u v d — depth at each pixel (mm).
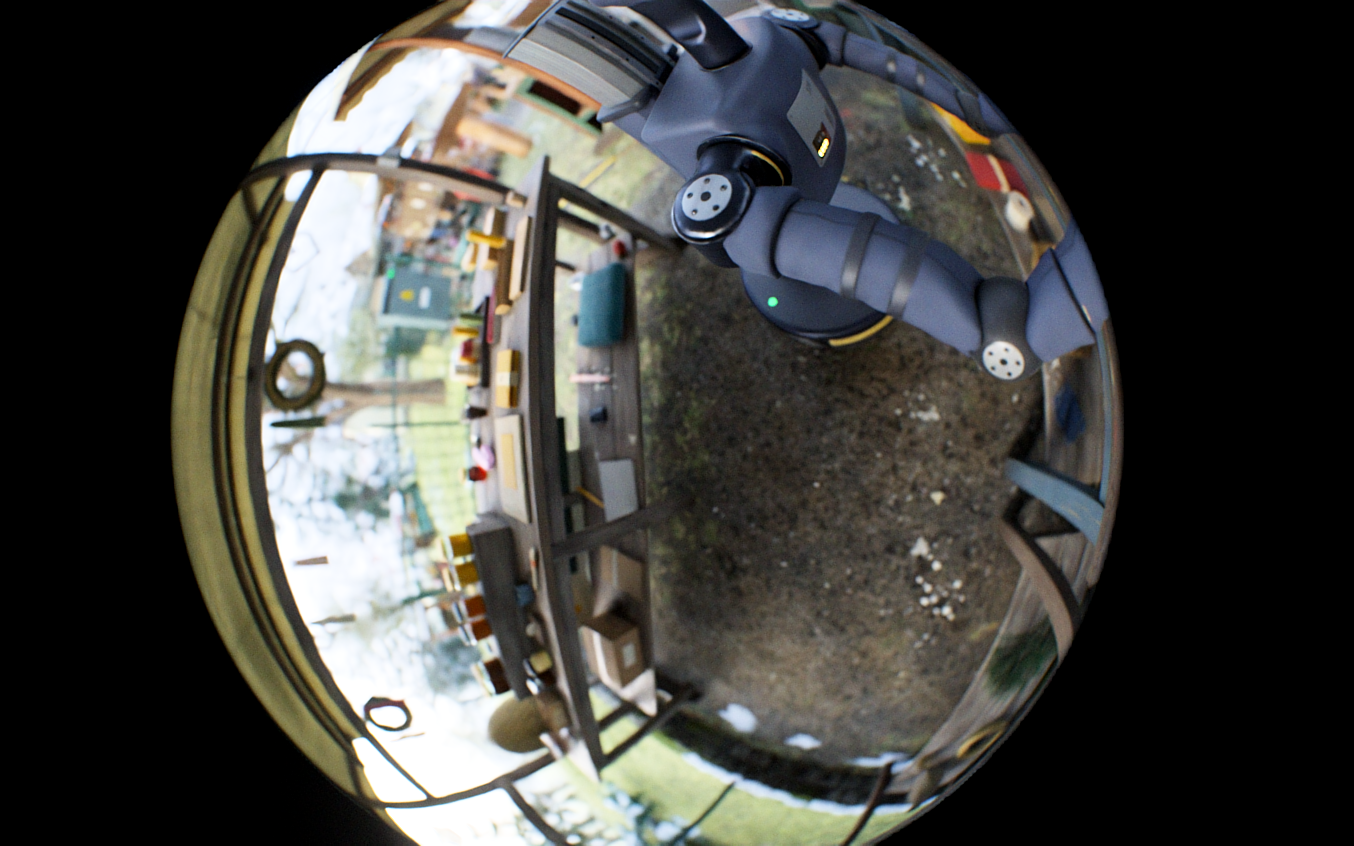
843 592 870
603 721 1161
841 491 896
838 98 628
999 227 381
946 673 513
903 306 186
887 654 713
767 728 1016
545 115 2553
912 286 168
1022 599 295
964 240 506
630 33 164
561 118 1330
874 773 530
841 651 844
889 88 429
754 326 1093
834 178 312
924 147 477
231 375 425
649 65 218
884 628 743
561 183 790
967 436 599
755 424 1117
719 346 1207
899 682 646
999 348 126
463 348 885
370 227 3433
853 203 578
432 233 4571
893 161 595
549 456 790
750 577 1140
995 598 455
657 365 1449
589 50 170
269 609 456
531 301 706
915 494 720
